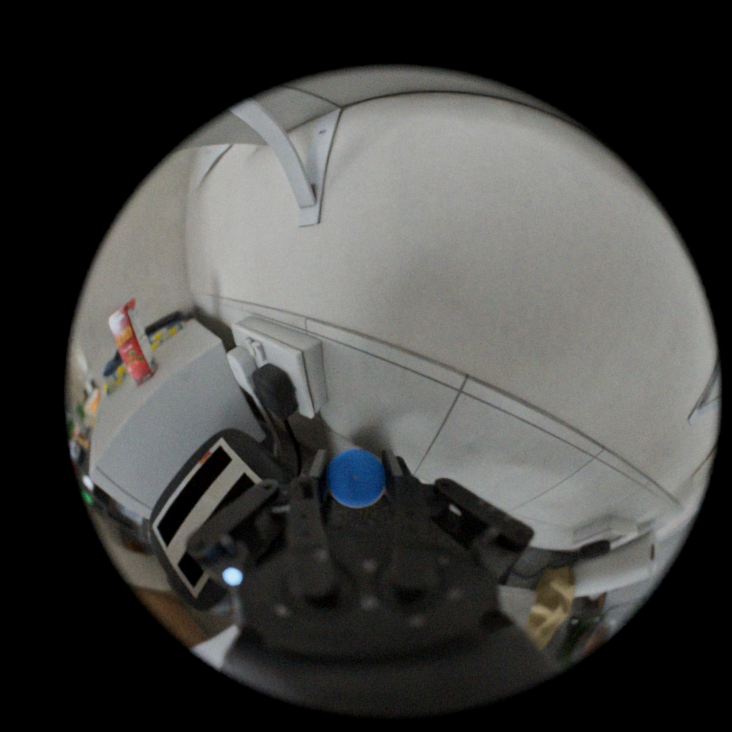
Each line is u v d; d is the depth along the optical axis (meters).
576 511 0.141
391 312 0.130
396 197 0.076
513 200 0.051
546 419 0.110
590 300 0.060
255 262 0.152
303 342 0.158
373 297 0.128
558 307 0.075
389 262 0.107
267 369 0.160
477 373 0.127
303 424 0.309
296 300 0.161
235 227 0.127
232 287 0.199
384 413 0.187
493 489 0.184
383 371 0.156
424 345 0.134
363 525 0.286
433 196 0.069
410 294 0.116
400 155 0.053
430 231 0.085
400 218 0.085
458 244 0.083
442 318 0.116
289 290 0.157
